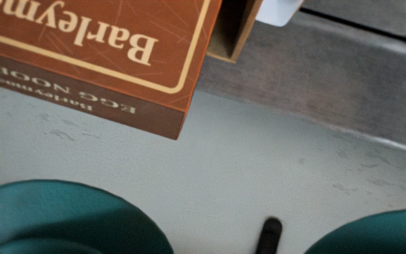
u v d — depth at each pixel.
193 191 0.861
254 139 0.881
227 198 0.861
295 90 0.855
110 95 0.477
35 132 0.864
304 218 0.862
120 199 0.111
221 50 0.638
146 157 0.866
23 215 0.110
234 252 0.847
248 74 0.856
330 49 0.871
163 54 0.476
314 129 0.890
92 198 0.110
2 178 0.848
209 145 0.875
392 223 0.112
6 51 0.466
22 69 0.477
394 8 0.808
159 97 0.469
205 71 0.853
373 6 0.815
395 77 0.868
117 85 0.468
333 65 0.866
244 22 0.583
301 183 0.872
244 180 0.868
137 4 0.483
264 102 0.849
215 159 0.872
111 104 0.493
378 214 0.112
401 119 0.856
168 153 0.869
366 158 0.886
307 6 0.853
